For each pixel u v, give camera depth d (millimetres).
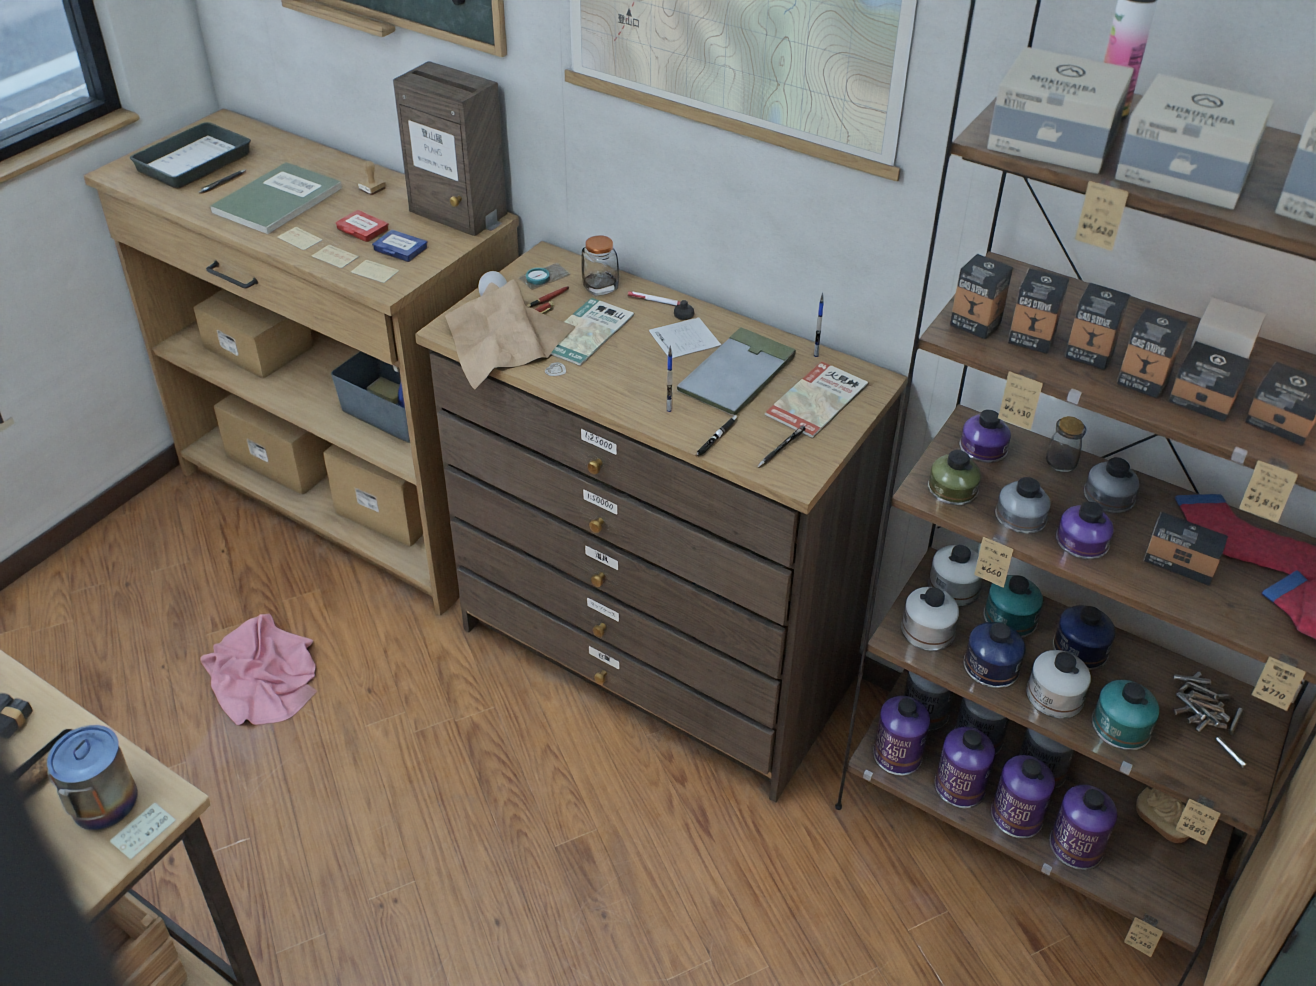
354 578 3227
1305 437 1763
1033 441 2294
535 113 2649
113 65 2995
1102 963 2456
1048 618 2460
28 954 284
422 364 2706
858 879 2588
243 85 3153
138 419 3383
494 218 2783
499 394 2491
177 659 3011
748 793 2745
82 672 2976
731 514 2289
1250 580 2028
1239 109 1635
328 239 2727
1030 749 2559
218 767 2776
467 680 2975
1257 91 1832
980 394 2386
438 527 2983
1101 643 2323
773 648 2424
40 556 3245
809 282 2476
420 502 2901
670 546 2438
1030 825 2479
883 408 2365
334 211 2822
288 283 2704
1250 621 1959
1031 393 1896
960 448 2275
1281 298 1970
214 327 3170
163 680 2961
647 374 2434
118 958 314
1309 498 2120
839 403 2364
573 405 2367
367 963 2433
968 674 2348
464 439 2639
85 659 3007
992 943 2485
